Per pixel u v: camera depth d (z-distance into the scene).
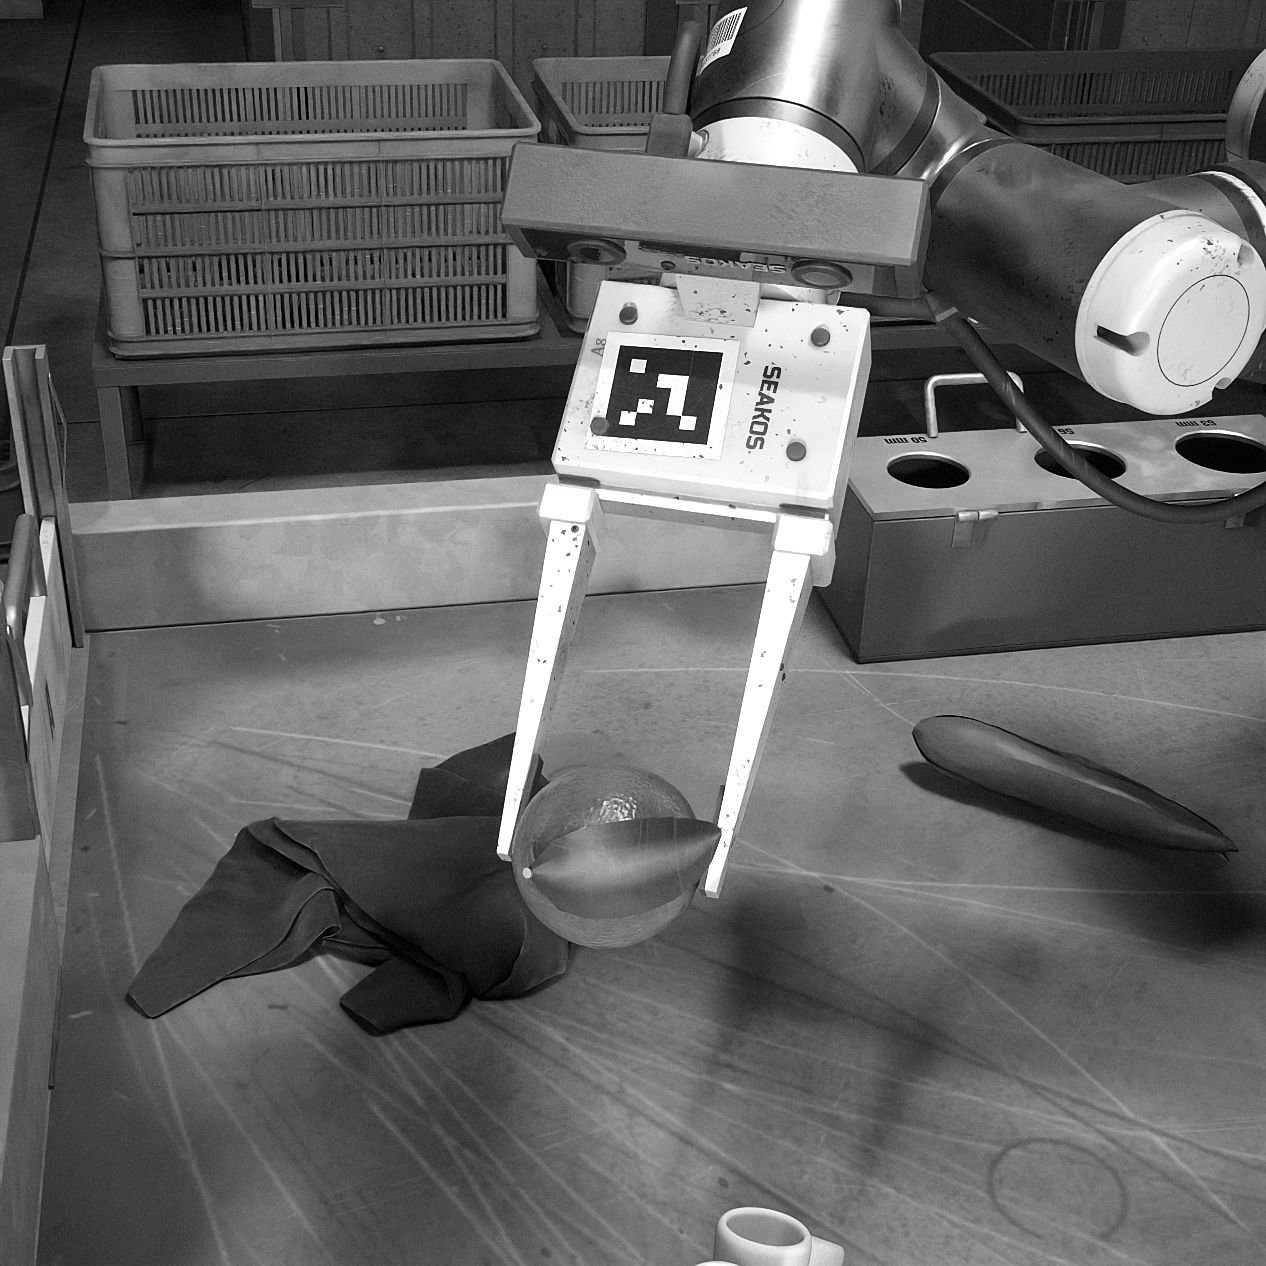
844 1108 0.787
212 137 2.405
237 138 2.409
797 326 0.576
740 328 0.578
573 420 0.573
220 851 0.927
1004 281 0.613
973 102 2.808
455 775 0.968
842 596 1.125
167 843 0.930
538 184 0.538
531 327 2.645
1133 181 2.713
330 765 0.996
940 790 0.995
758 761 0.541
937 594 1.092
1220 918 0.908
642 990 0.847
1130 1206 0.745
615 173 0.534
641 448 0.566
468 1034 0.818
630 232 0.531
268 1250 0.710
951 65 2.986
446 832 0.913
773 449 0.560
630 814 0.504
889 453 1.125
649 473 0.563
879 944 0.882
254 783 0.979
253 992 0.837
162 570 1.095
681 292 0.565
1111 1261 0.720
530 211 0.537
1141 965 0.875
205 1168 0.745
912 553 1.073
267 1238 0.715
